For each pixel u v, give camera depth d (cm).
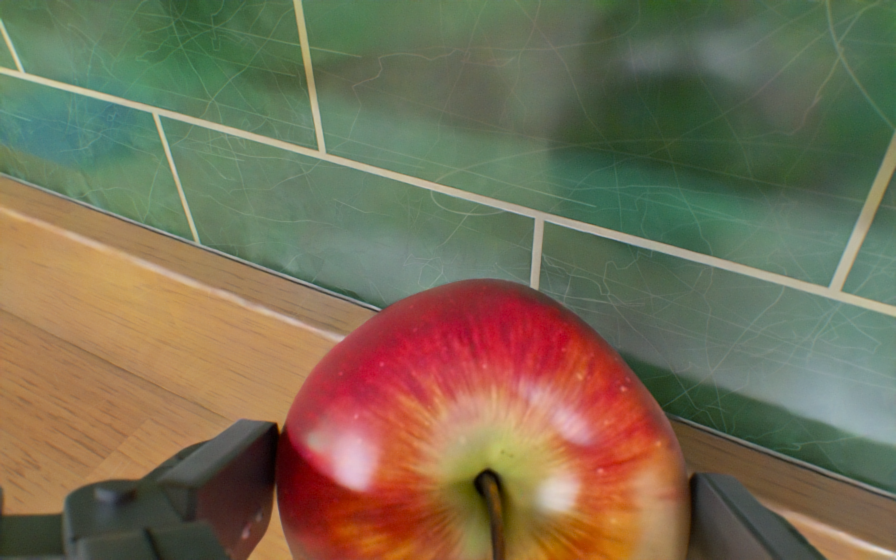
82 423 32.3
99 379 34.4
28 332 37.2
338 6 17.8
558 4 15.0
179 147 24.8
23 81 27.3
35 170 31.2
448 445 11.2
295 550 11.9
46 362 35.4
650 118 15.5
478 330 11.6
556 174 17.6
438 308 12.2
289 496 11.8
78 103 26.3
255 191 24.2
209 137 23.6
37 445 31.3
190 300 27.0
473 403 11.3
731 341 18.1
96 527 7.7
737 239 16.3
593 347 11.9
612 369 11.8
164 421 32.3
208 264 27.0
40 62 25.9
